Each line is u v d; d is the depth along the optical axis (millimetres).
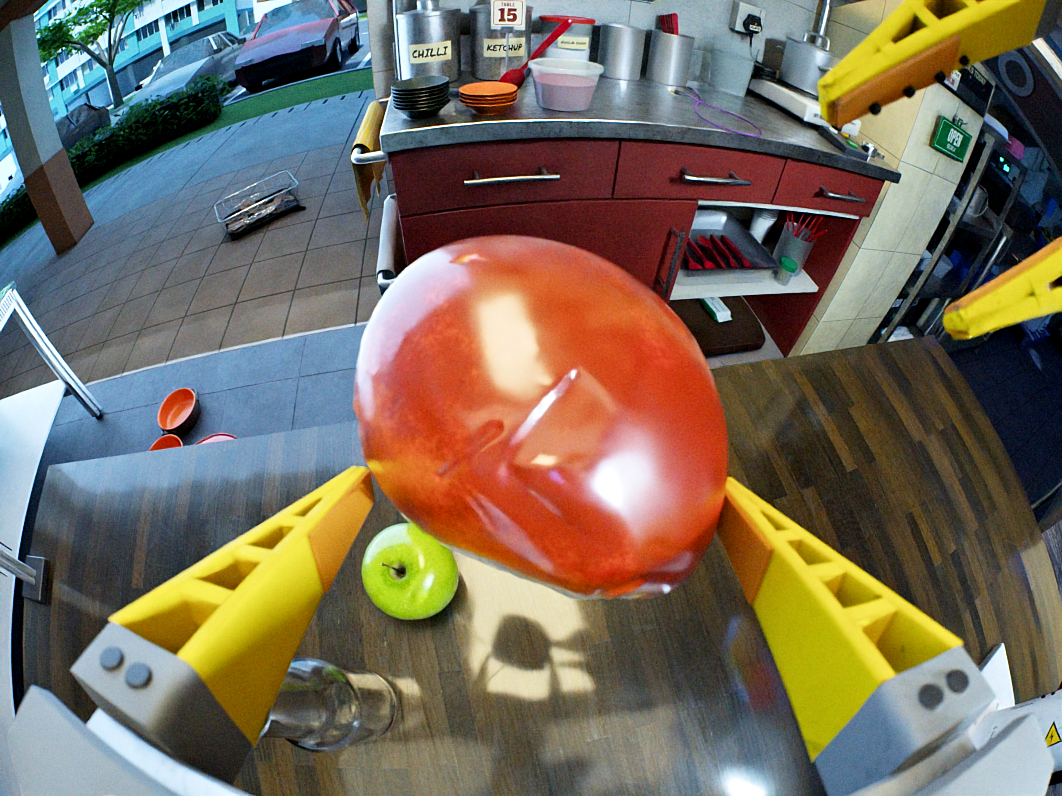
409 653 300
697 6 743
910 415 461
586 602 333
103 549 302
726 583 341
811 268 1121
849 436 438
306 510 80
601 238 815
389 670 289
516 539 72
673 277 932
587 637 315
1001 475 395
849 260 1023
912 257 1034
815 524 373
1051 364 1753
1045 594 259
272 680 51
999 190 861
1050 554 390
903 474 405
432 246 753
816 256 1087
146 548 317
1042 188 1220
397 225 956
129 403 1264
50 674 183
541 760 251
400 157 605
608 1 730
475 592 335
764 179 751
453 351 73
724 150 690
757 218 1164
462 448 70
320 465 398
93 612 255
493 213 727
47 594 243
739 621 319
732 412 455
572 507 69
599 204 753
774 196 789
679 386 80
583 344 75
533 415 70
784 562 65
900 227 921
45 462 1035
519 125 575
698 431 80
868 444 432
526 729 267
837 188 782
